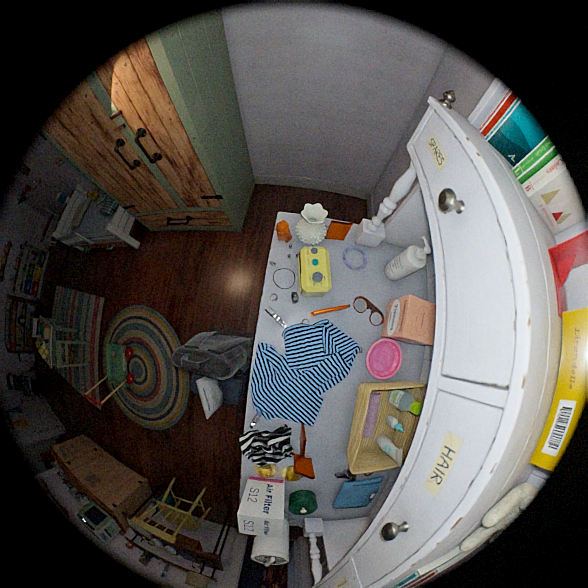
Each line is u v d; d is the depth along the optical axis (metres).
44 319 0.951
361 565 0.077
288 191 1.630
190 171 0.817
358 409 0.481
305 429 0.513
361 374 0.537
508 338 0.081
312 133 1.000
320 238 0.549
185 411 1.352
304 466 0.440
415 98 0.466
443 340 0.169
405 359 0.543
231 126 0.800
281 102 0.745
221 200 1.118
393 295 0.571
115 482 0.805
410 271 0.469
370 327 0.557
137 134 0.448
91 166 0.510
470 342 0.126
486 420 0.080
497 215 0.083
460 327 0.144
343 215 1.598
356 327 0.556
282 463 0.494
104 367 1.374
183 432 1.321
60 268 1.541
